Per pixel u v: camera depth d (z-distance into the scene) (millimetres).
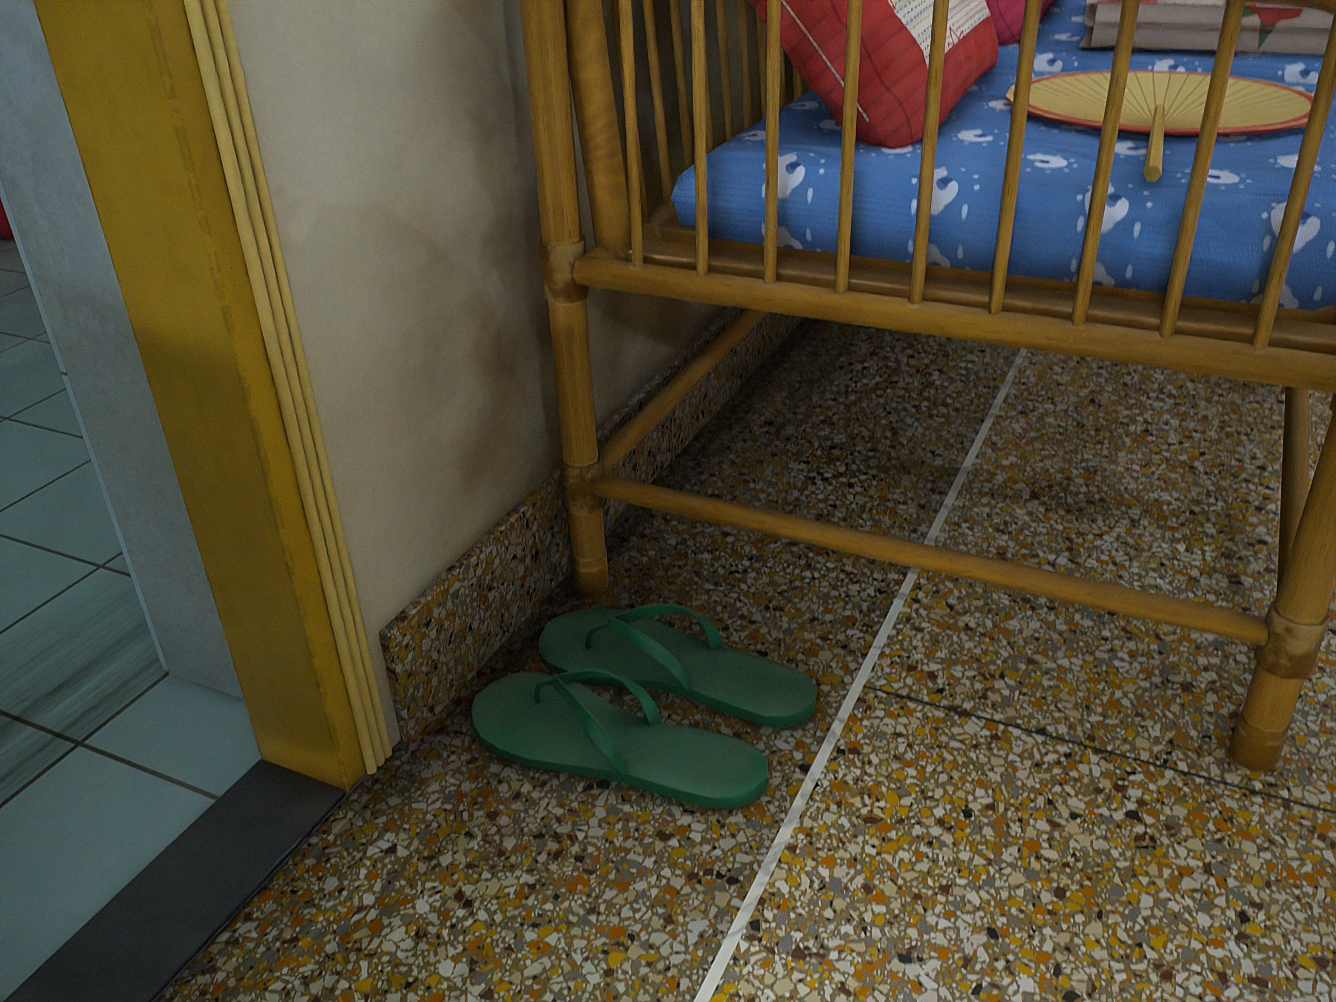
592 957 772
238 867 842
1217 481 1262
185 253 682
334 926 801
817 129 977
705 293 902
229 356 711
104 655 1070
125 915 809
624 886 822
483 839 864
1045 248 828
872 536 960
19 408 1527
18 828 890
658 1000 743
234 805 894
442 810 890
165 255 691
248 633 855
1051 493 1253
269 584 813
